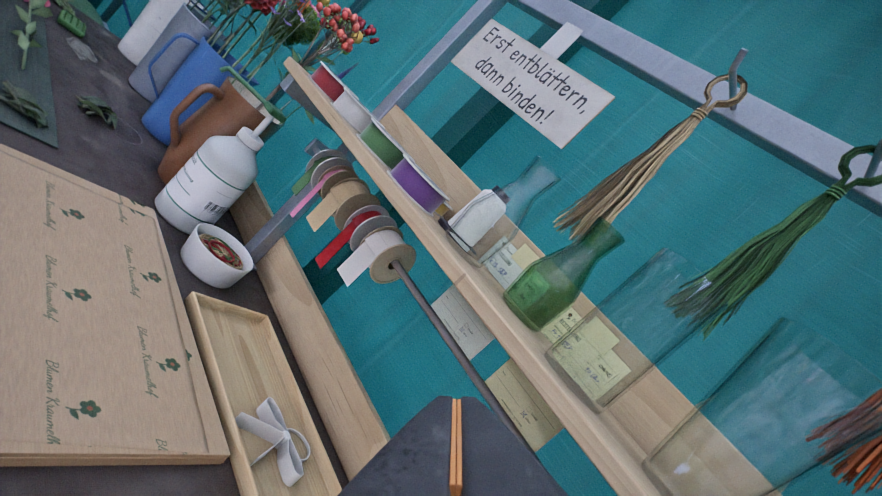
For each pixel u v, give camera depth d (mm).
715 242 811
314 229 783
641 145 939
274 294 946
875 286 677
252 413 668
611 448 382
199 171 855
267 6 1009
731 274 495
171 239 846
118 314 595
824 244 728
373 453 720
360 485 99
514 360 438
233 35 1053
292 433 701
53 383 465
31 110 777
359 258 716
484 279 571
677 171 901
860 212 720
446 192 788
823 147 541
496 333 456
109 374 521
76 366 498
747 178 833
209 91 914
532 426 593
